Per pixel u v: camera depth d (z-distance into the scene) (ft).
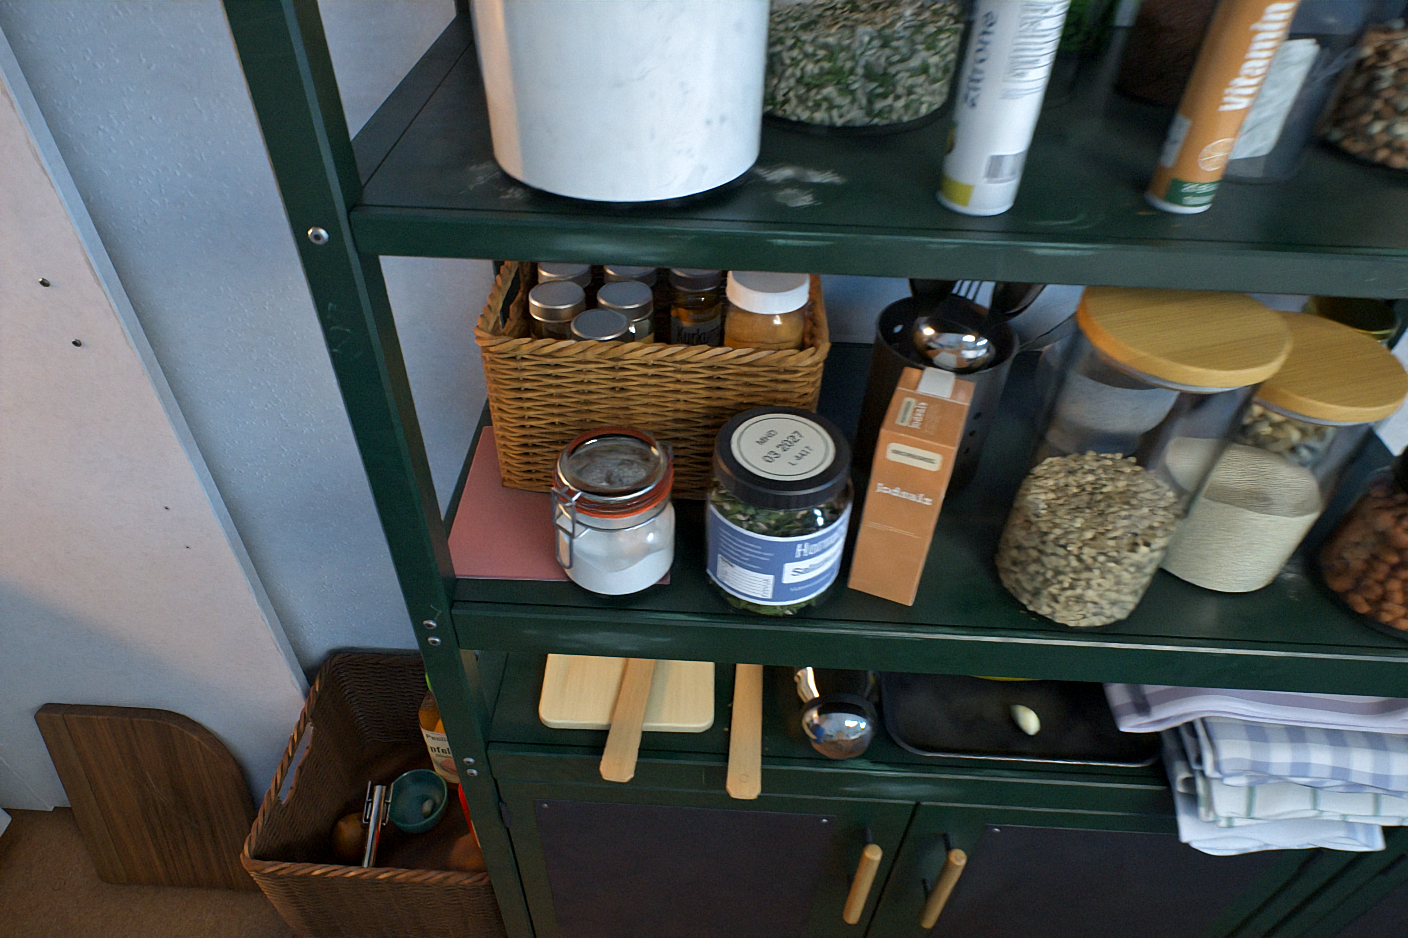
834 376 2.721
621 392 2.055
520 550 2.142
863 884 2.611
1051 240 1.353
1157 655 2.004
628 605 2.041
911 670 2.085
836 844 2.703
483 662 2.641
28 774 4.685
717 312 2.507
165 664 3.934
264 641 3.783
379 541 3.673
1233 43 1.264
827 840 2.684
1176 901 2.856
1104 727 2.509
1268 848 2.335
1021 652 2.020
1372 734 2.245
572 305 2.274
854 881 2.651
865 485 2.360
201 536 3.348
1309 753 2.200
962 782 2.417
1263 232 1.388
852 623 2.017
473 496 2.277
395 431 1.654
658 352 1.970
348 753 4.346
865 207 1.422
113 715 4.126
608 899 3.051
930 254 1.365
